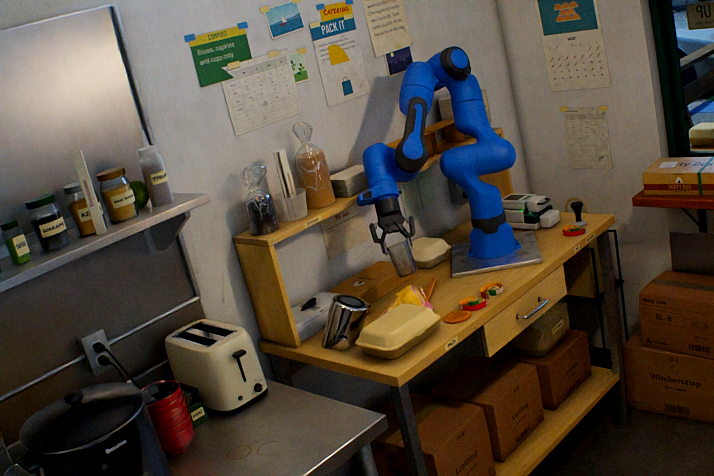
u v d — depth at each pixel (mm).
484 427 2525
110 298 2090
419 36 2906
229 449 1870
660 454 2847
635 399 3157
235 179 2365
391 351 2110
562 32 3074
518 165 3414
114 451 1548
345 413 1918
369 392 2842
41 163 1924
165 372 2211
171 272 2222
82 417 1576
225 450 1869
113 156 2068
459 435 2419
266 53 2412
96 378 2072
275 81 2442
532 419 2776
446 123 2873
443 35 3003
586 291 3121
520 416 2709
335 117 2635
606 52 2976
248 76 2368
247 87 2368
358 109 2708
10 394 1880
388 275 2623
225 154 2333
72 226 1993
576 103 3159
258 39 2386
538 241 2748
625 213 3192
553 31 3100
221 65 2295
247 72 2364
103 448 1532
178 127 2211
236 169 2365
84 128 2001
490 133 2572
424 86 2493
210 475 1774
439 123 2904
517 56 3269
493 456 2668
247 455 1826
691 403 2972
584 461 2932
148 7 2110
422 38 2918
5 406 1890
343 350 2262
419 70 2510
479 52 3170
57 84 1937
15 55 1850
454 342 2197
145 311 2169
